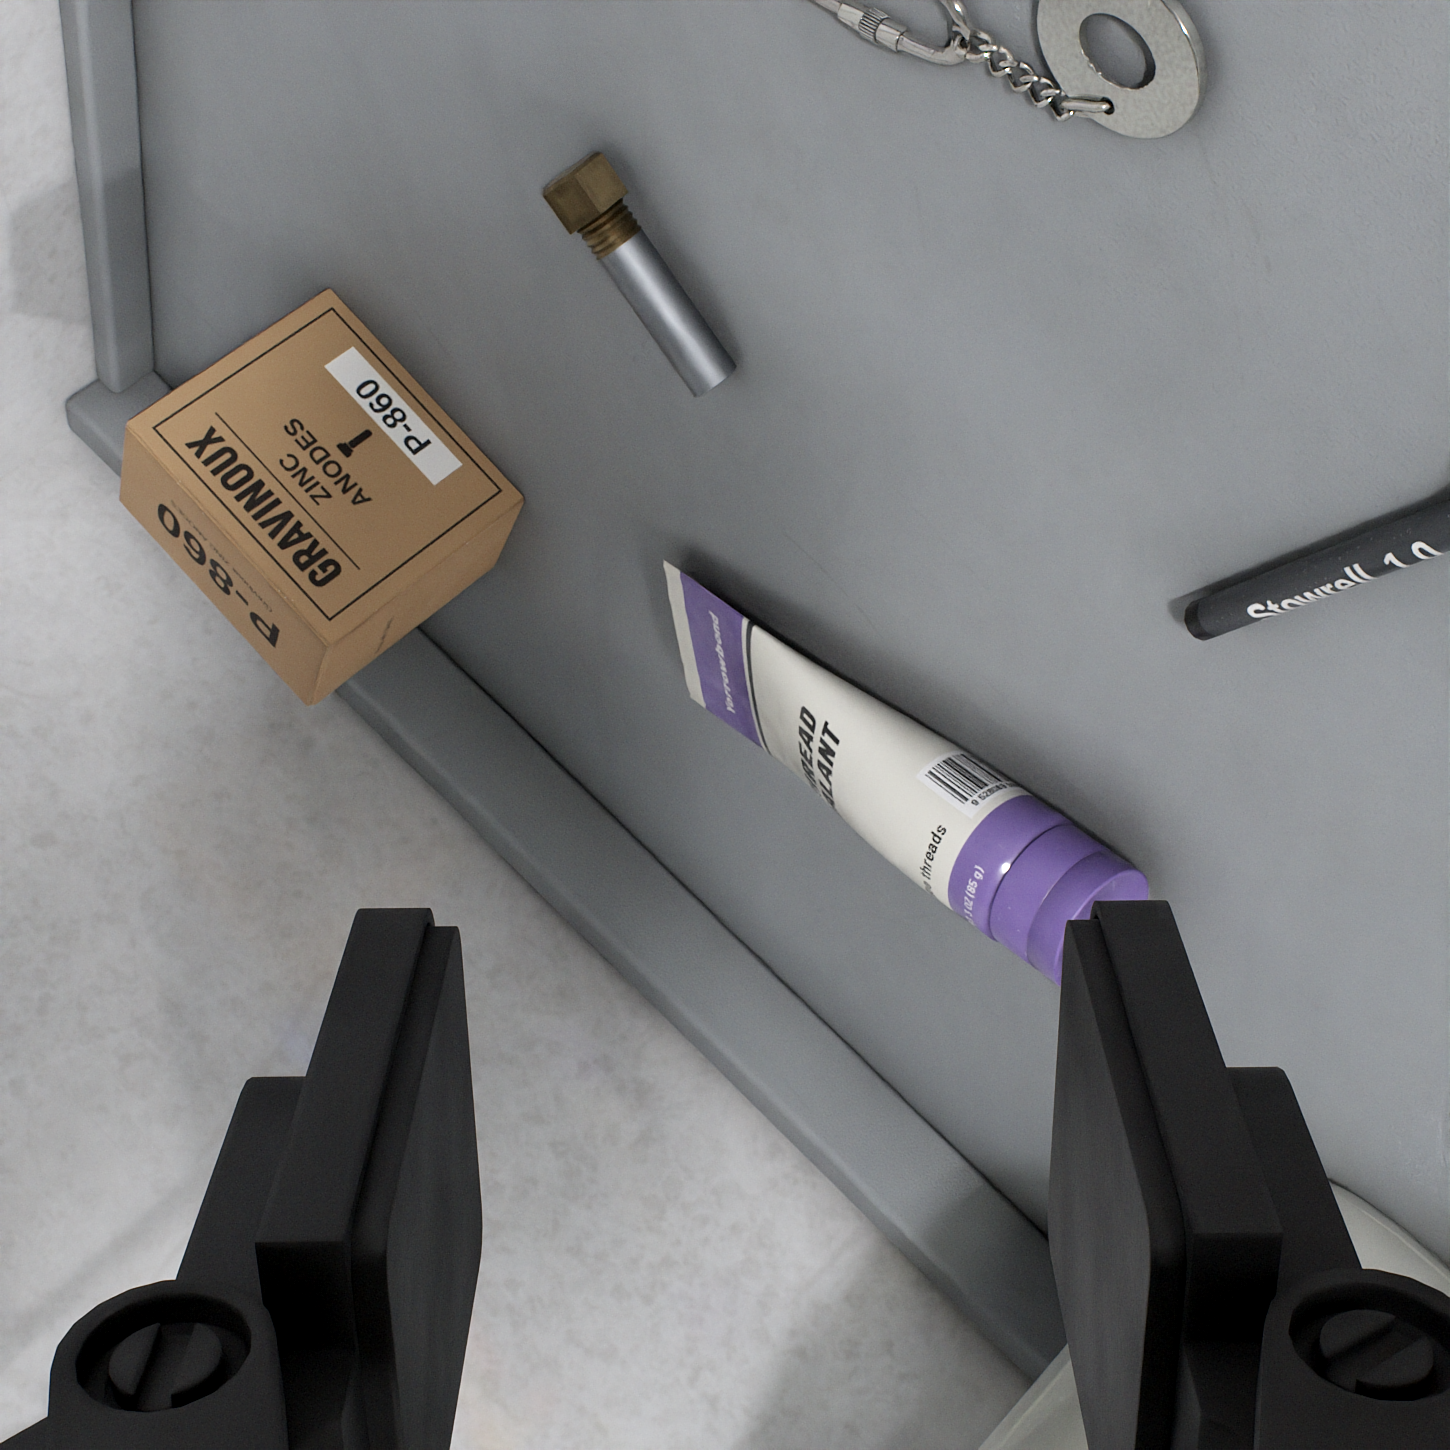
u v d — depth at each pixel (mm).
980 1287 723
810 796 664
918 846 565
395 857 774
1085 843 550
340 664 666
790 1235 741
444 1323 150
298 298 701
